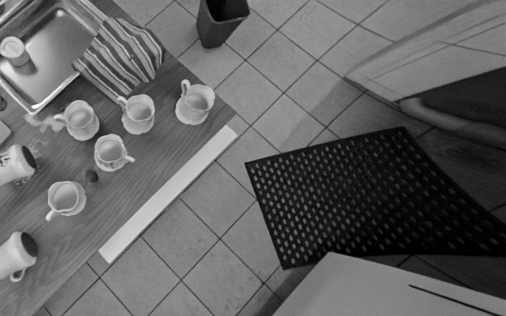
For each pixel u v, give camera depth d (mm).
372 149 1665
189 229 1592
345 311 1155
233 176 1654
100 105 782
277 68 1799
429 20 1835
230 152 1685
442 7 1847
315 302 1263
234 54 1825
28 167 683
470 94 1573
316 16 1873
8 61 799
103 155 741
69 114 713
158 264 1554
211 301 1511
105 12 846
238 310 1500
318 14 1875
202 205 1619
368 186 1633
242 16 1602
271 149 1685
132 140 759
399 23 1840
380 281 1168
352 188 1632
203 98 739
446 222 1586
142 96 690
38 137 764
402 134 1693
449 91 1592
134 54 708
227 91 1770
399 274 1155
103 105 782
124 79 776
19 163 666
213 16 1849
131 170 741
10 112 781
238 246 1569
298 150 1670
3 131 756
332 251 1559
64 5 849
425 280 1107
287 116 1729
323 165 1654
